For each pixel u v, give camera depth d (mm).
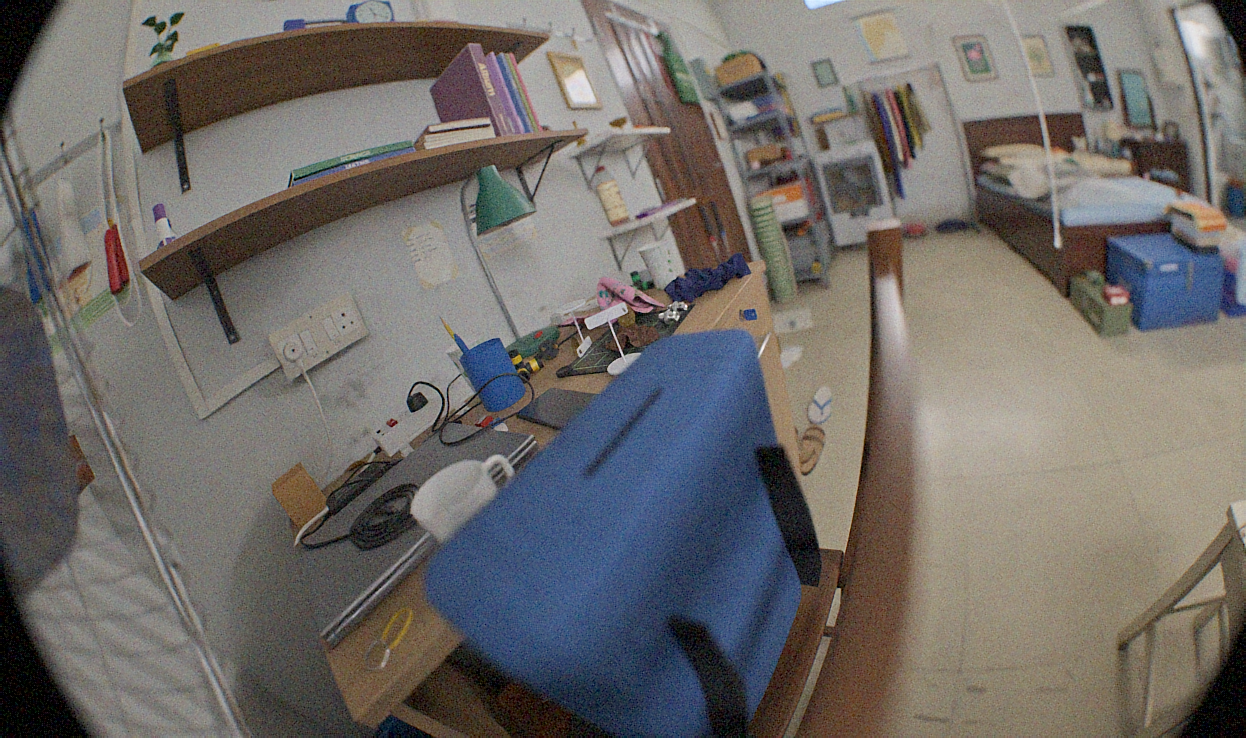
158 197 280
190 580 270
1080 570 362
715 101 2288
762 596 270
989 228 2372
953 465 881
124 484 76
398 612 237
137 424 253
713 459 211
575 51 1222
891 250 242
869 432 319
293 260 537
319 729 333
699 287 728
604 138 1066
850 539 390
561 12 1163
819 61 2716
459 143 625
